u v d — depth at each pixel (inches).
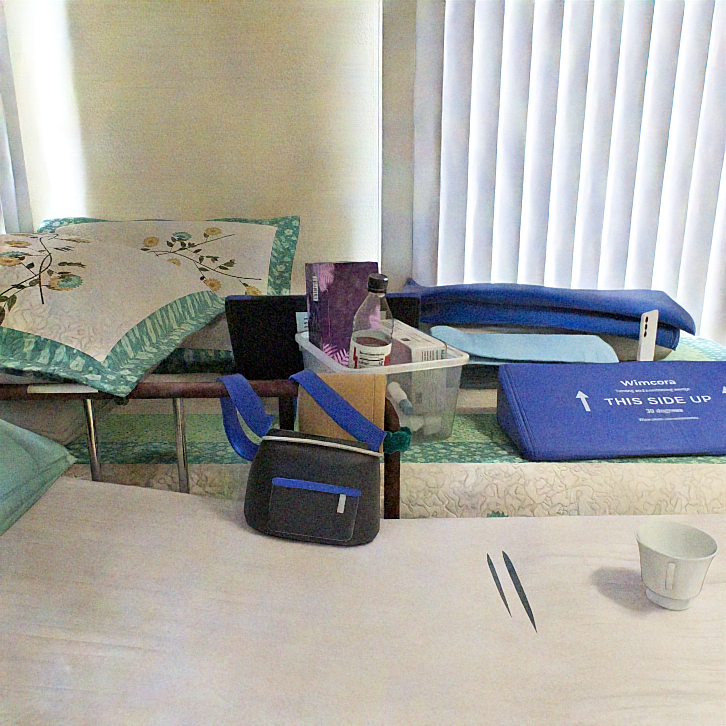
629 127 74.84
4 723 22.99
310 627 30.29
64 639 27.07
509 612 32.42
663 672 28.27
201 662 27.11
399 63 73.30
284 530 36.18
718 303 80.00
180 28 74.66
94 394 40.12
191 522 36.74
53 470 34.01
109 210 79.81
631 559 36.61
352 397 40.17
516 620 31.87
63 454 35.23
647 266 78.79
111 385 39.20
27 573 30.53
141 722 23.88
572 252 78.40
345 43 74.97
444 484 44.50
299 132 77.42
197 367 65.98
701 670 28.54
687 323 63.52
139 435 50.40
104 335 41.87
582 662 28.96
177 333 50.36
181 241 69.45
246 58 75.42
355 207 79.59
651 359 61.85
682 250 78.62
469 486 44.46
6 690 24.28
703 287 79.43
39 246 48.23
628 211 77.17
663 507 44.34
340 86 76.13
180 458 41.54
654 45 72.92
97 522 35.42
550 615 32.05
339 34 74.74
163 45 75.12
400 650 29.50
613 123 75.08
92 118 77.14
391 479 42.15
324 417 40.32
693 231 77.95
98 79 76.07
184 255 68.23
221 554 34.41
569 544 37.64
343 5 73.99
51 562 31.57
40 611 28.38
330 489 35.46
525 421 47.26
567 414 47.90
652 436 46.65
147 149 77.99
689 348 74.02
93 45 75.16
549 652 29.75
